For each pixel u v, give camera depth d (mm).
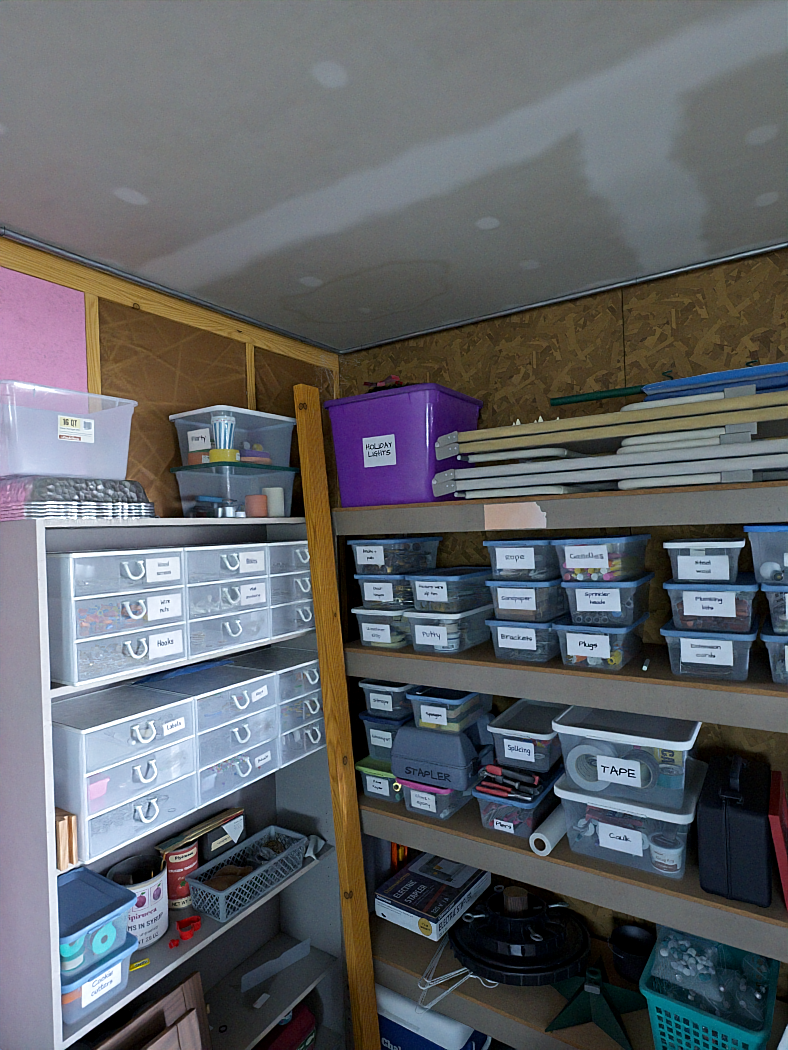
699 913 1495
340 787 1962
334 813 1968
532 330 2207
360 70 1034
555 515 1676
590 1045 1665
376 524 2010
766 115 1188
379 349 2580
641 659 1763
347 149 1248
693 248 1761
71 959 1401
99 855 1366
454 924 2118
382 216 1519
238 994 1977
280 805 2272
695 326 1913
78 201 1404
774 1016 1739
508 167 1330
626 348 2028
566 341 2139
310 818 2191
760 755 1837
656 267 1885
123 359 1839
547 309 2175
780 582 1449
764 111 1176
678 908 1522
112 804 1405
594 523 1618
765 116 1191
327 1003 2163
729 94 1125
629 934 2005
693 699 1494
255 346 2294
